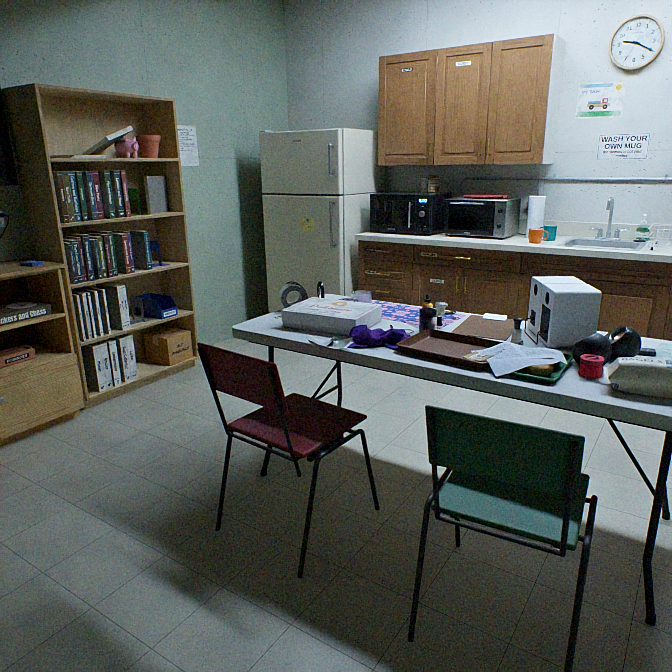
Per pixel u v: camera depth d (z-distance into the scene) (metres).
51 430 3.086
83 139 3.341
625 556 2.043
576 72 3.566
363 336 2.120
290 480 2.565
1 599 1.880
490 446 1.366
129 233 3.387
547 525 1.506
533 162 3.559
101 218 3.222
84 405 3.210
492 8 3.743
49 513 2.344
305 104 4.750
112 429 3.088
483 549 2.090
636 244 3.471
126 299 3.449
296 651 1.663
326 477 2.585
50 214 2.992
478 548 2.096
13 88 2.880
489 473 1.414
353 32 4.339
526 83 3.464
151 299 3.902
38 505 2.401
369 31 4.265
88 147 3.375
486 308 3.689
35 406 2.964
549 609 1.806
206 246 4.313
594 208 3.712
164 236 3.849
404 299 4.025
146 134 3.684
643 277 3.124
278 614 1.801
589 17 3.450
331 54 4.493
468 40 3.881
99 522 2.280
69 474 2.640
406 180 4.413
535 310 2.215
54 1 3.086
